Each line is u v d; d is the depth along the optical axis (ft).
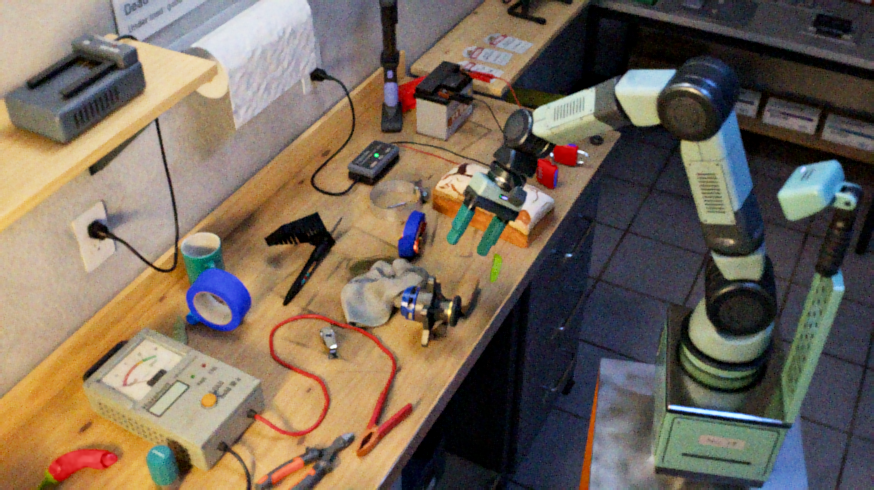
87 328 5.470
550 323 7.474
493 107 7.842
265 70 5.707
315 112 7.219
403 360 5.602
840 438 8.782
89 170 5.146
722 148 4.463
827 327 4.480
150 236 5.863
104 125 4.237
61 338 5.385
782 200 4.235
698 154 4.547
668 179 12.098
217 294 5.574
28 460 5.008
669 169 12.272
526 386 7.389
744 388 5.154
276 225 6.621
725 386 5.168
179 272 6.139
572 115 4.883
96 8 4.867
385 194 6.899
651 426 5.926
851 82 11.810
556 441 8.813
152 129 5.576
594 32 10.931
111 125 4.236
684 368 5.277
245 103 5.624
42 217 4.971
